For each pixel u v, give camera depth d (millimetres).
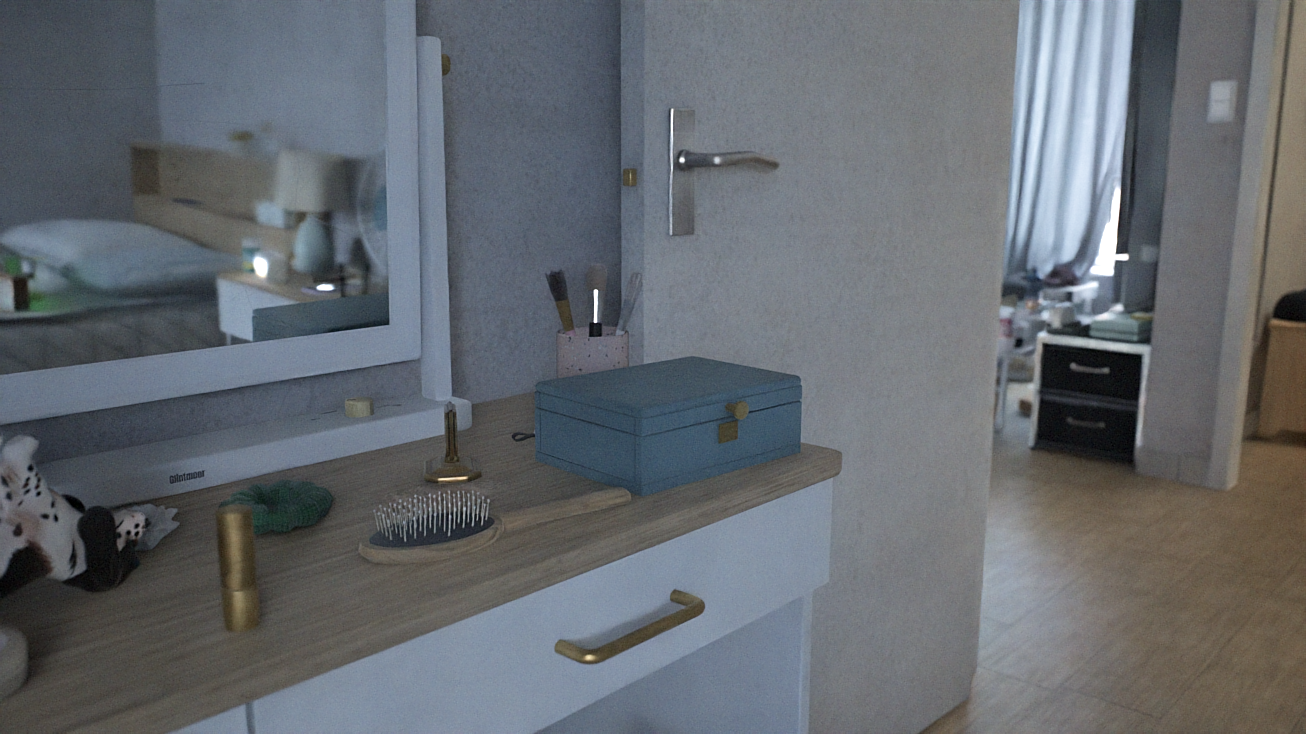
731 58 1339
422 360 1138
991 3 1782
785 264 1474
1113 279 5130
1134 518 3139
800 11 1424
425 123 1080
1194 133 3338
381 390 1184
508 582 743
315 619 667
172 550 784
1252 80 3202
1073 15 5712
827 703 1703
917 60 1643
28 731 536
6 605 687
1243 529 3048
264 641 637
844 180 1547
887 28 1574
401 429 1073
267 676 613
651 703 1259
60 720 547
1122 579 2680
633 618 862
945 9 1682
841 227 1558
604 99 1379
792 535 1021
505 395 1319
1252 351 4021
